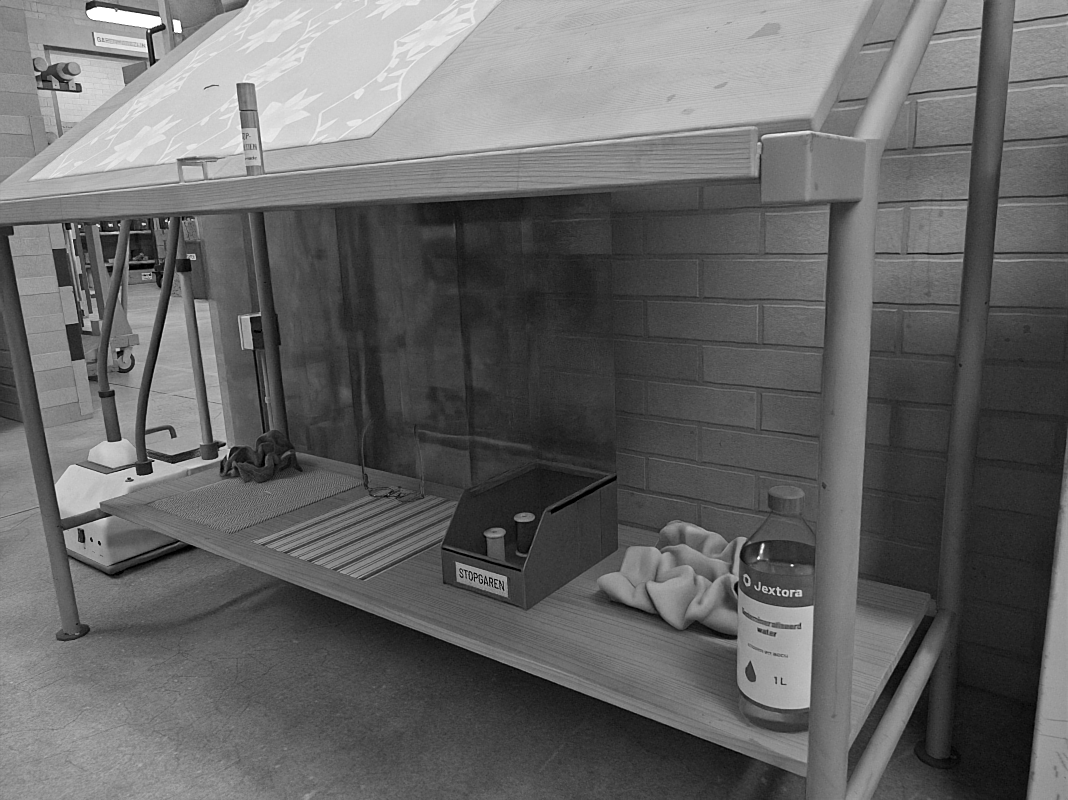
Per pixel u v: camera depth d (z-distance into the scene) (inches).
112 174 44.51
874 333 49.58
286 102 40.56
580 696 51.47
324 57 43.50
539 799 42.59
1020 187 43.52
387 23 43.15
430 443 75.27
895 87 23.01
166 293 72.59
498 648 38.70
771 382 54.18
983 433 47.10
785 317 52.69
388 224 72.63
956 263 46.11
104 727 50.33
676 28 28.02
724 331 55.44
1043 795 34.23
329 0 52.52
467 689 52.75
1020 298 44.59
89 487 74.97
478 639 39.57
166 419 130.66
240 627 62.12
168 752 47.67
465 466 73.15
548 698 51.40
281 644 59.36
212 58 54.62
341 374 80.93
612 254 59.45
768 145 18.33
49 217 39.38
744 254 53.46
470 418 71.53
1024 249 44.00
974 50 43.48
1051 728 33.49
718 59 25.17
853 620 24.34
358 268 76.20
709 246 54.81
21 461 110.00
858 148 20.54
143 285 443.52
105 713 51.78
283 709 51.41
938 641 39.22
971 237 38.01
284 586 68.82
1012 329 45.12
